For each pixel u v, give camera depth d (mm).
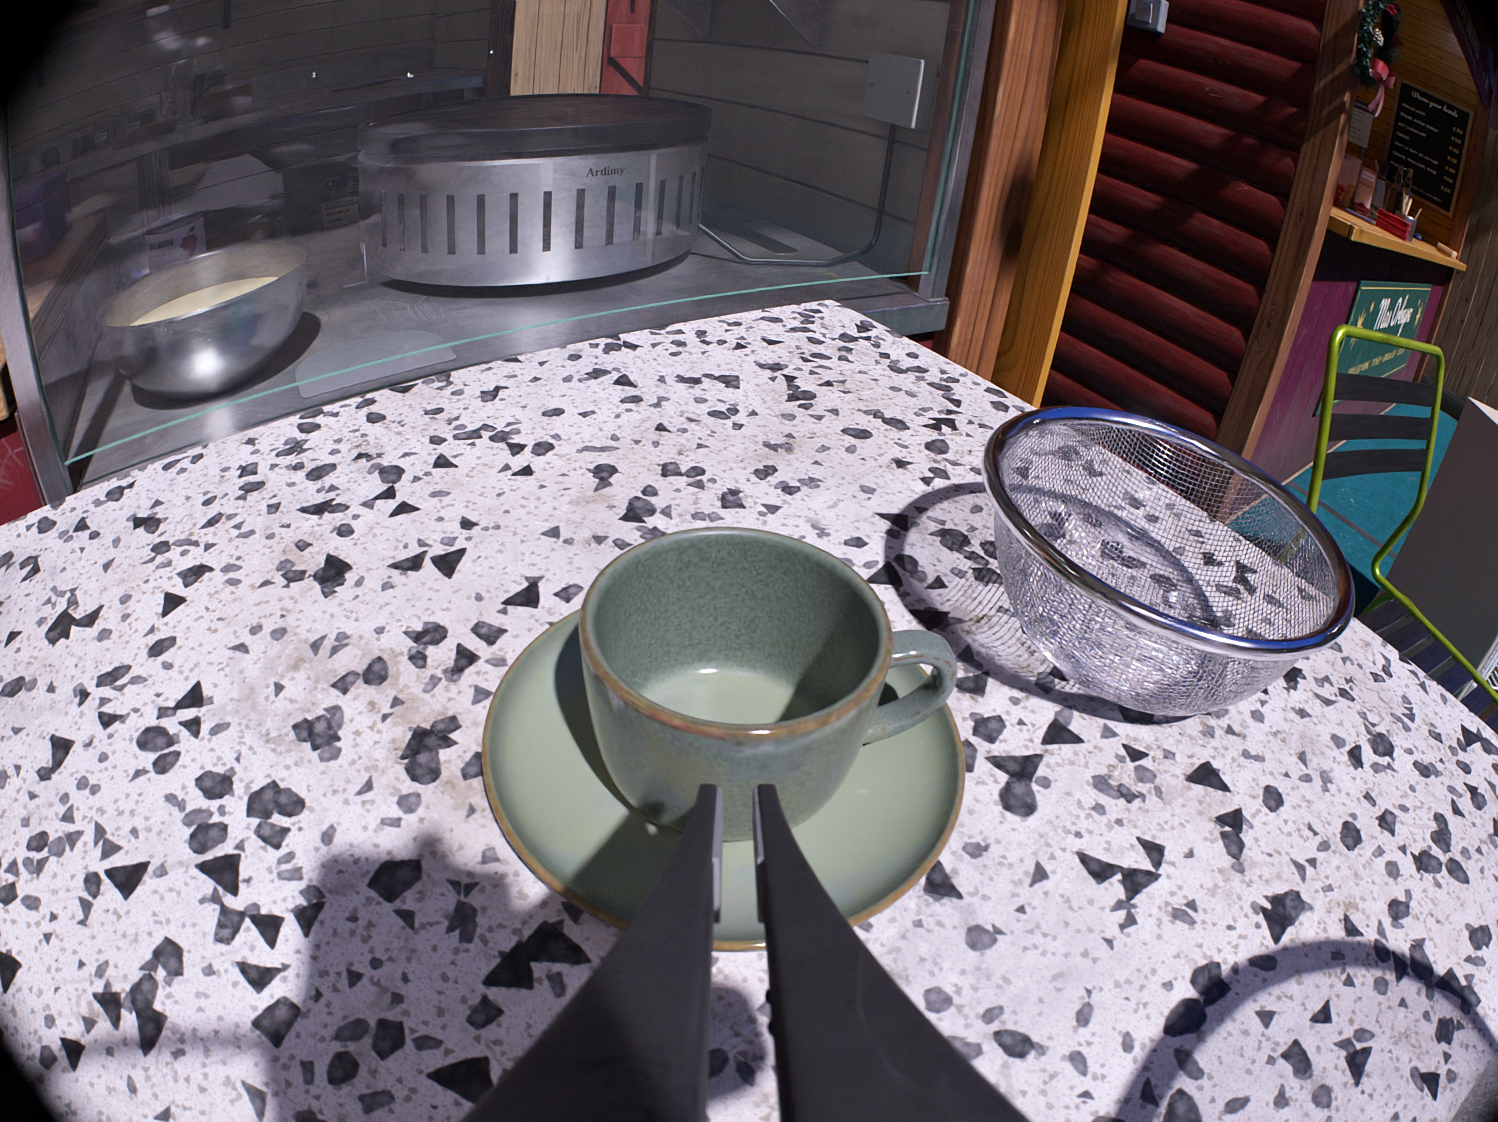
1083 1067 183
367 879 207
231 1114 136
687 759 196
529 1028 181
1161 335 1884
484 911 207
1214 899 229
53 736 213
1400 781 273
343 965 183
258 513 338
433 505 357
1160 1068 181
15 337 326
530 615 307
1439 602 1396
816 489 400
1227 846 247
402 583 312
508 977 192
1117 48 694
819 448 433
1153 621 234
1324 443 860
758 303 777
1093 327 2039
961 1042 190
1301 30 1221
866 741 254
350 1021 170
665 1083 67
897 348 563
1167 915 224
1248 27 1326
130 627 266
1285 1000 195
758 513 378
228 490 350
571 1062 69
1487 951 197
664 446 418
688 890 115
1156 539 367
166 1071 138
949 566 362
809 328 575
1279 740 290
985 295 873
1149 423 353
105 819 195
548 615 308
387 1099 155
